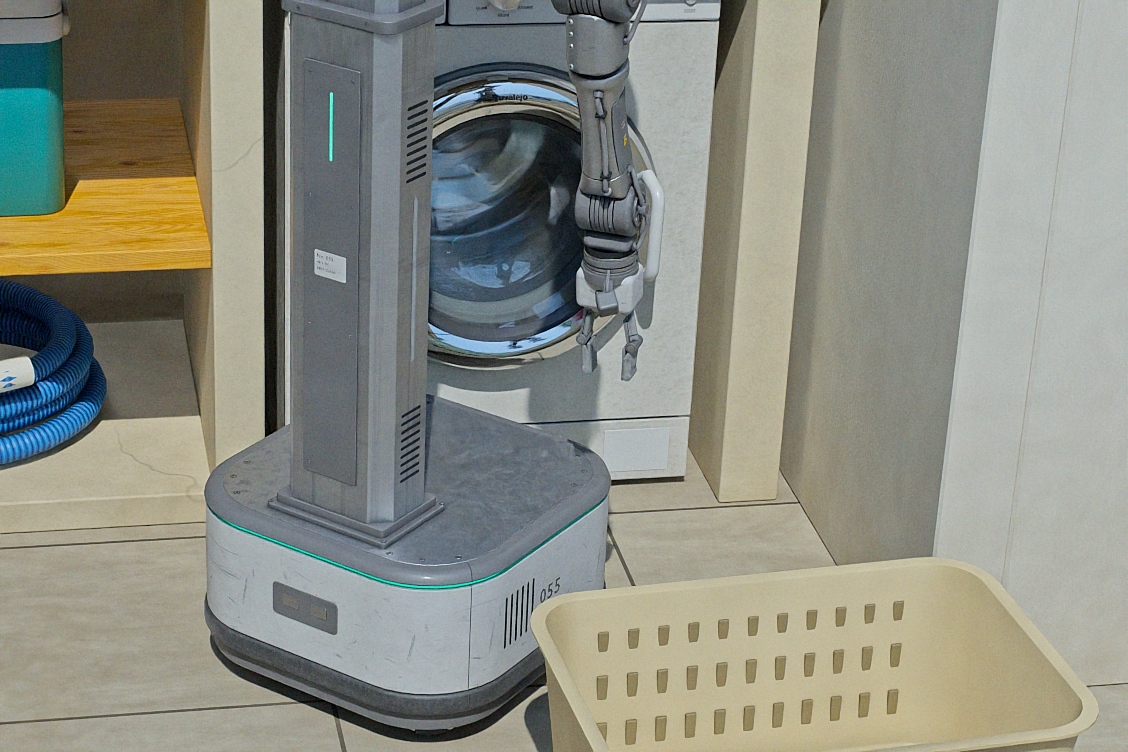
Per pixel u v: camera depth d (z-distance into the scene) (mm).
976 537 3313
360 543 3182
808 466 3830
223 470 3341
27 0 3504
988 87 3051
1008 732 3119
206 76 3506
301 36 2981
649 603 3133
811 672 3226
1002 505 3300
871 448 3538
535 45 3574
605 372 3812
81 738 3241
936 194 3241
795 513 3858
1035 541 3334
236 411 3654
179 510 3736
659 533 3784
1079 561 3361
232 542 3259
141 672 3385
